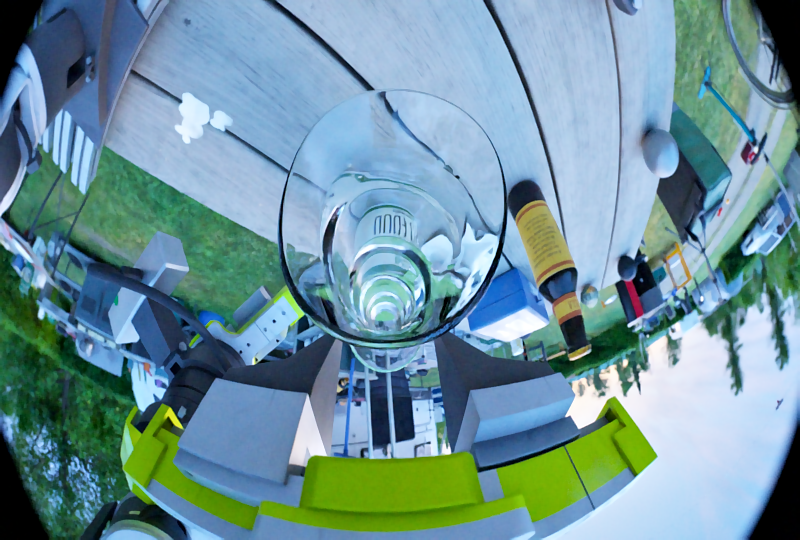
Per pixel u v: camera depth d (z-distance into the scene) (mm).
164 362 104
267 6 129
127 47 67
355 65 192
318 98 214
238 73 170
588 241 473
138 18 56
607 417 64
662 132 188
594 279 669
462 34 172
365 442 4070
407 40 177
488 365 83
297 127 235
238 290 2011
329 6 143
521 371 77
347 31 164
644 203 363
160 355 100
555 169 306
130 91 122
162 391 1823
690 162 265
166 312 112
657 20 89
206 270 1701
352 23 159
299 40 162
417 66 198
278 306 163
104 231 1019
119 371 1261
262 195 304
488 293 562
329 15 150
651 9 83
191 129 197
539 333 4593
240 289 1995
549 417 62
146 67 115
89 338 983
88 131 90
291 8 137
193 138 207
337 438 3668
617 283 1388
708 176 218
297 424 56
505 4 143
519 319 548
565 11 134
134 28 60
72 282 823
